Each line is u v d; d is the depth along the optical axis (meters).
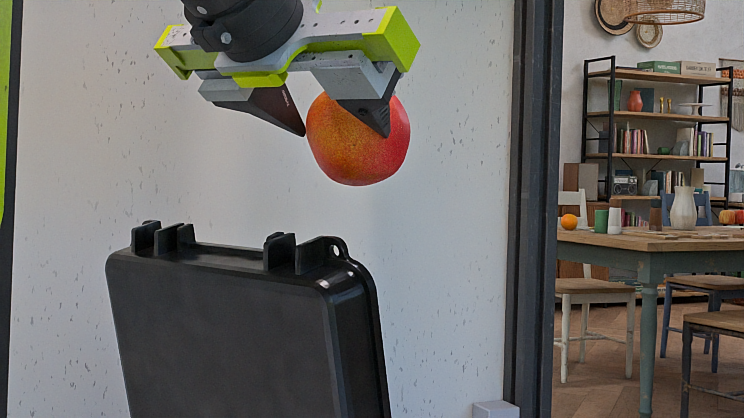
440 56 1.011
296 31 0.552
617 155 7.033
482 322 1.045
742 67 7.976
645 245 3.560
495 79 1.038
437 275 1.025
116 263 0.595
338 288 0.475
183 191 0.907
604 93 7.417
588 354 5.217
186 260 0.554
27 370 0.850
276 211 0.941
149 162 0.887
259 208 0.932
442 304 1.030
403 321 1.009
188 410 0.576
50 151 0.849
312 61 0.546
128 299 0.594
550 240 1.019
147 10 0.878
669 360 5.097
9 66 0.234
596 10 7.287
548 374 1.026
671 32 7.665
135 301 0.589
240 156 0.921
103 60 0.863
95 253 0.868
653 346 3.643
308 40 0.546
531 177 1.005
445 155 1.021
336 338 0.474
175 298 0.558
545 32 1.014
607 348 5.412
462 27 1.021
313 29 0.545
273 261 0.509
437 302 1.027
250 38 0.540
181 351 0.567
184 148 0.905
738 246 3.740
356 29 0.525
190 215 0.911
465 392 1.043
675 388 4.423
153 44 0.883
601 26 7.295
